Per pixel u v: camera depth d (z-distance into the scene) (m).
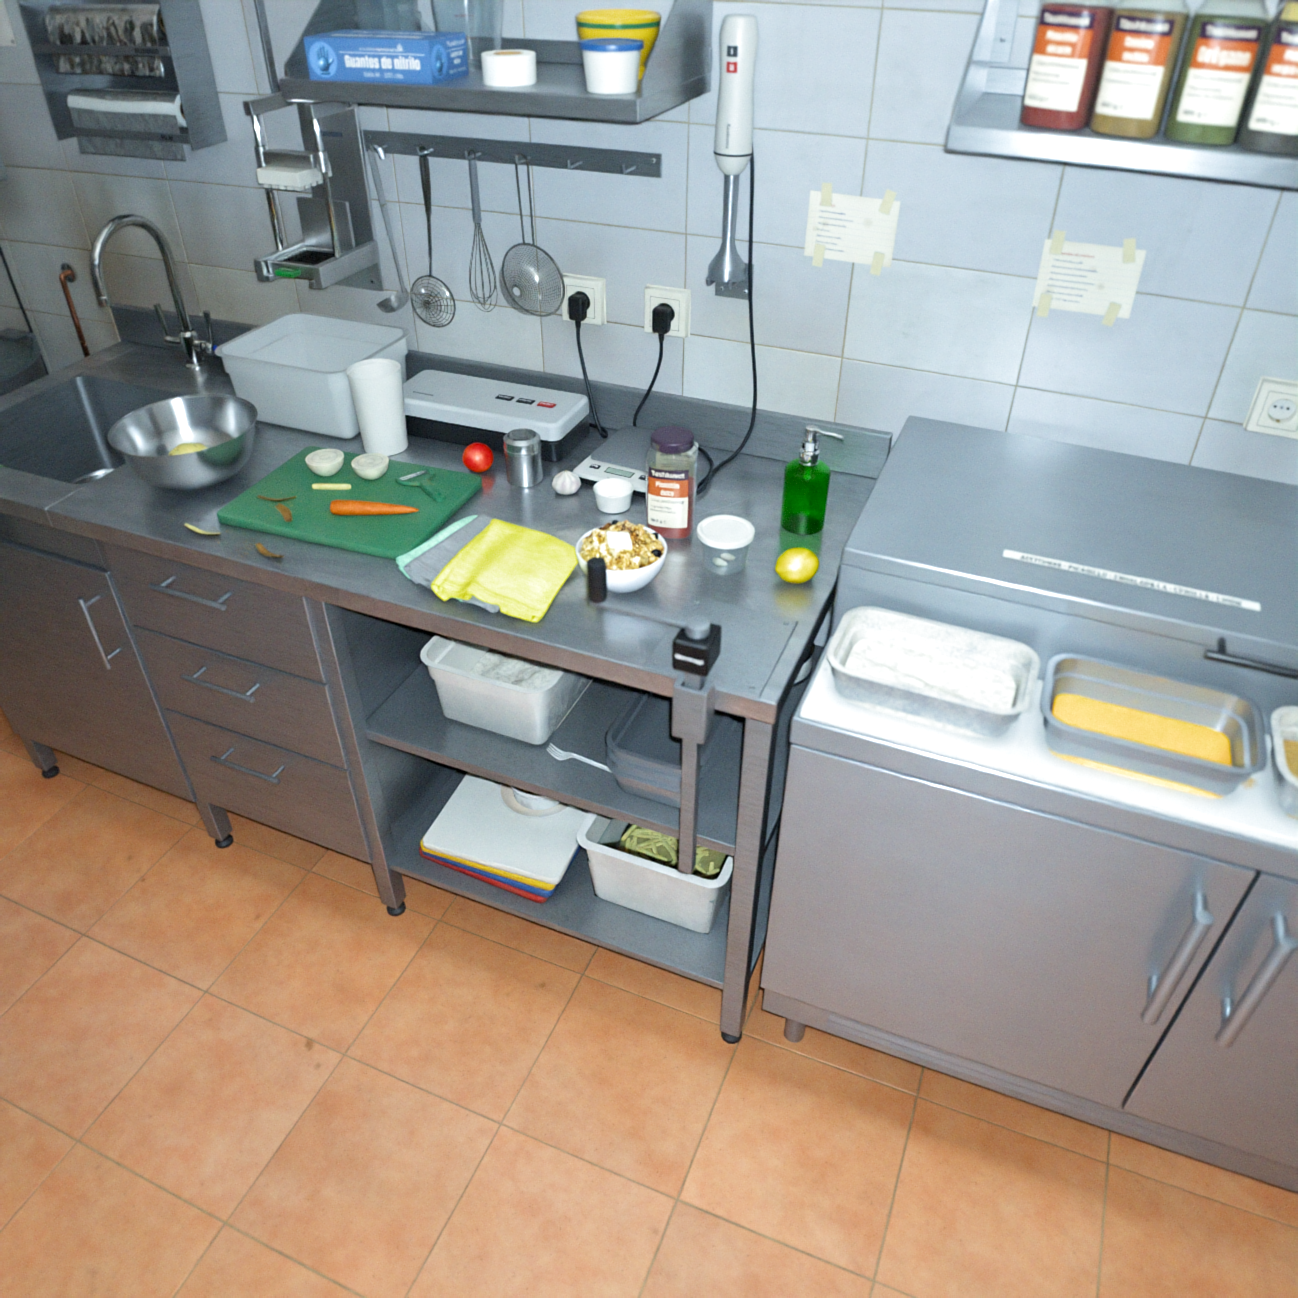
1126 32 1.116
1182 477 1.564
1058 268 1.539
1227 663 1.266
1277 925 1.200
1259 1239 1.617
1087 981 1.405
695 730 1.370
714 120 1.616
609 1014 1.970
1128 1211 1.660
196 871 2.247
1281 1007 1.292
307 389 1.914
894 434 1.803
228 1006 1.975
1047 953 1.404
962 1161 1.734
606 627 1.478
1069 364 1.615
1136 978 1.365
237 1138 1.762
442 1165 1.730
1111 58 1.141
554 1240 1.632
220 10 1.838
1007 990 1.480
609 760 1.698
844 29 1.468
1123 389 1.603
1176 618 1.261
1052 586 1.317
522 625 1.481
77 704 2.165
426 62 1.446
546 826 2.042
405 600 1.532
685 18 1.433
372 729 1.854
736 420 1.887
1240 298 1.462
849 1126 1.787
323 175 1.800
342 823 1.998
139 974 2.030
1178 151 1.144
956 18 1.404
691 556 1.632
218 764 2.063
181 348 2.347
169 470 1.711
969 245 1.573
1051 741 1.250
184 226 2.165
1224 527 1.442
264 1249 1.613
